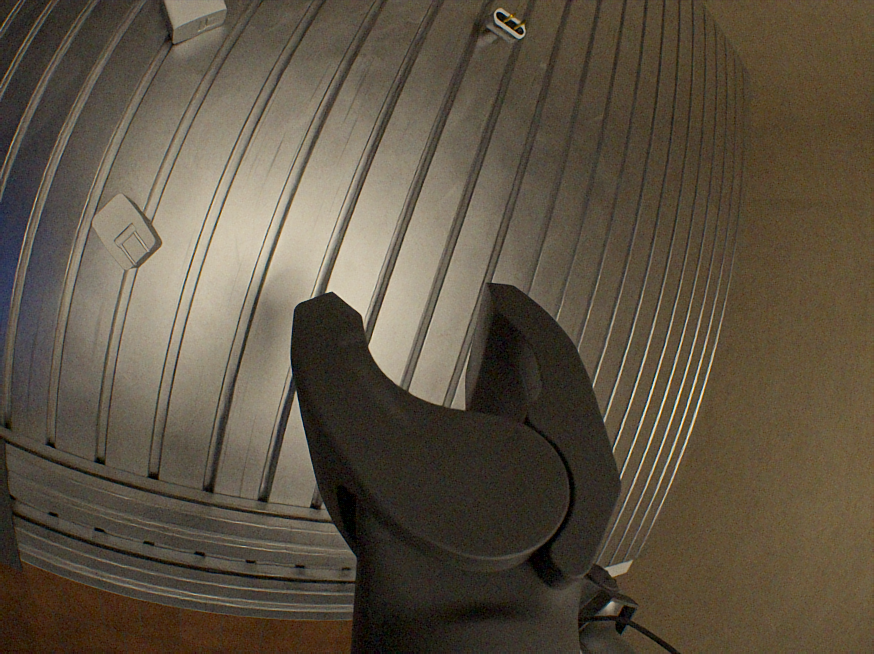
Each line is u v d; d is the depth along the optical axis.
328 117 0.320
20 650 0.532
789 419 0.952
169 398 0.290
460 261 0.401
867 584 0.504
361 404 0.116
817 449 0.840
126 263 0.224
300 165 0.327
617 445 0.577
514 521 0.094
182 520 0.266
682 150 0.573
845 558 0.620
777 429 0.979
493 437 0.112
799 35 0.662
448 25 0.355
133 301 0.267
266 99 0.302
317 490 0.376
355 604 0.098
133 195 0.254
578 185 0.463
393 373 0.384
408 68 0.351
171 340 0.296
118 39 0.222
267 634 1.081
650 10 0.510
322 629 1.181
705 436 1.190
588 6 0.441
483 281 0.432
